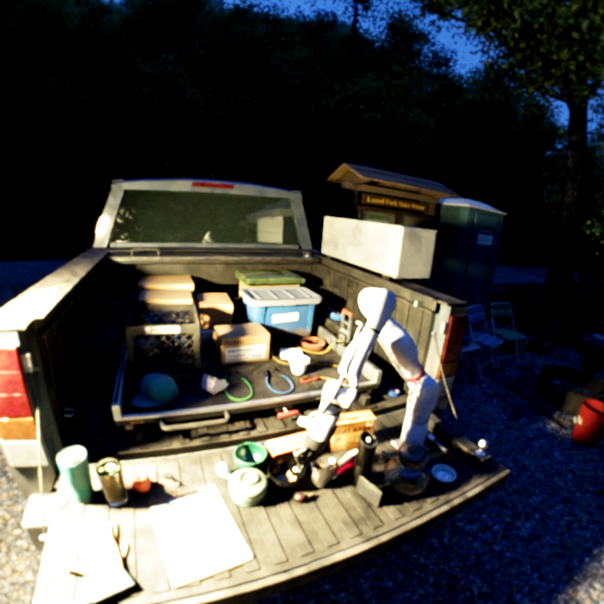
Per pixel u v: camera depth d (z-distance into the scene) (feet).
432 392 3.755
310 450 3.385
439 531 5.343
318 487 3.364
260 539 2.632
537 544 4.785
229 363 5.456
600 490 5.839
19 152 44.857
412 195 16.261
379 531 2.812
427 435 4.407
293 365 5.294
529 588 3.916
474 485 3.422
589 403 8.118
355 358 3.243
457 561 4.637
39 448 2.526
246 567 2.311
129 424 3.655
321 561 2.458
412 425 3.915
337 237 7.811
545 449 7.670
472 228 16.967
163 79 25.059
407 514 3.028
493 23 13.678
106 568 1.957
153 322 5.695
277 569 2.338
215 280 8.008
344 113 37.574
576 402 9.241
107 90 42.484
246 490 2.967
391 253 6.018
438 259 18.636
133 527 2.484
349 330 5.997
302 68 63.732
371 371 5.348
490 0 12.515
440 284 18.587
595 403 8.032
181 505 2.847
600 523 5.002
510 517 5.541
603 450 7.362
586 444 7.559
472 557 4.706
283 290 7.081
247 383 4.881
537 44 14.591
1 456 5.365
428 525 3.001
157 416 3.798
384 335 3.590
